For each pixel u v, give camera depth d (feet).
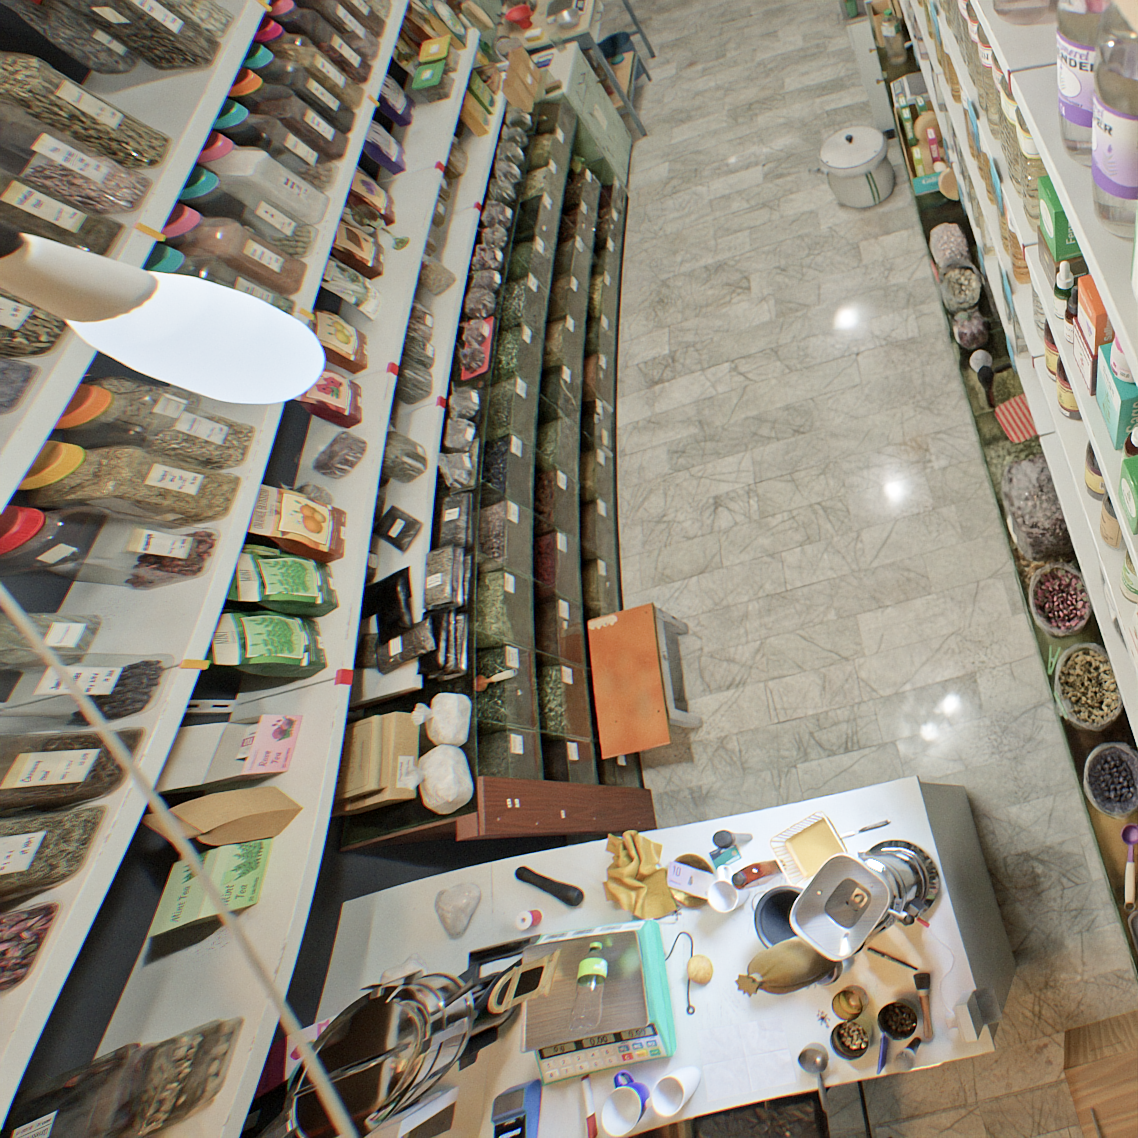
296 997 4.877
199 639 4.173
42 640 1.125
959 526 10.018
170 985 4.133
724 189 12.872
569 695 7.585
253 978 4.121
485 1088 4.717
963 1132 6.914
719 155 13.310
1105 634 4.948
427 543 6.292
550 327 9.609
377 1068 3.914
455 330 7.438
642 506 10.236
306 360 2.262
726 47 15.025
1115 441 3.084
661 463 10.518
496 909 5.237
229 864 4.231
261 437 4.833
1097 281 2.266
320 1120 3.834
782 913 5.188
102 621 4.208
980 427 7.608
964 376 7.848
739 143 13.425
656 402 10.962
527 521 7.680
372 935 5.156
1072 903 8.053
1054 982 7.659
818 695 9.120
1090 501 4.184
